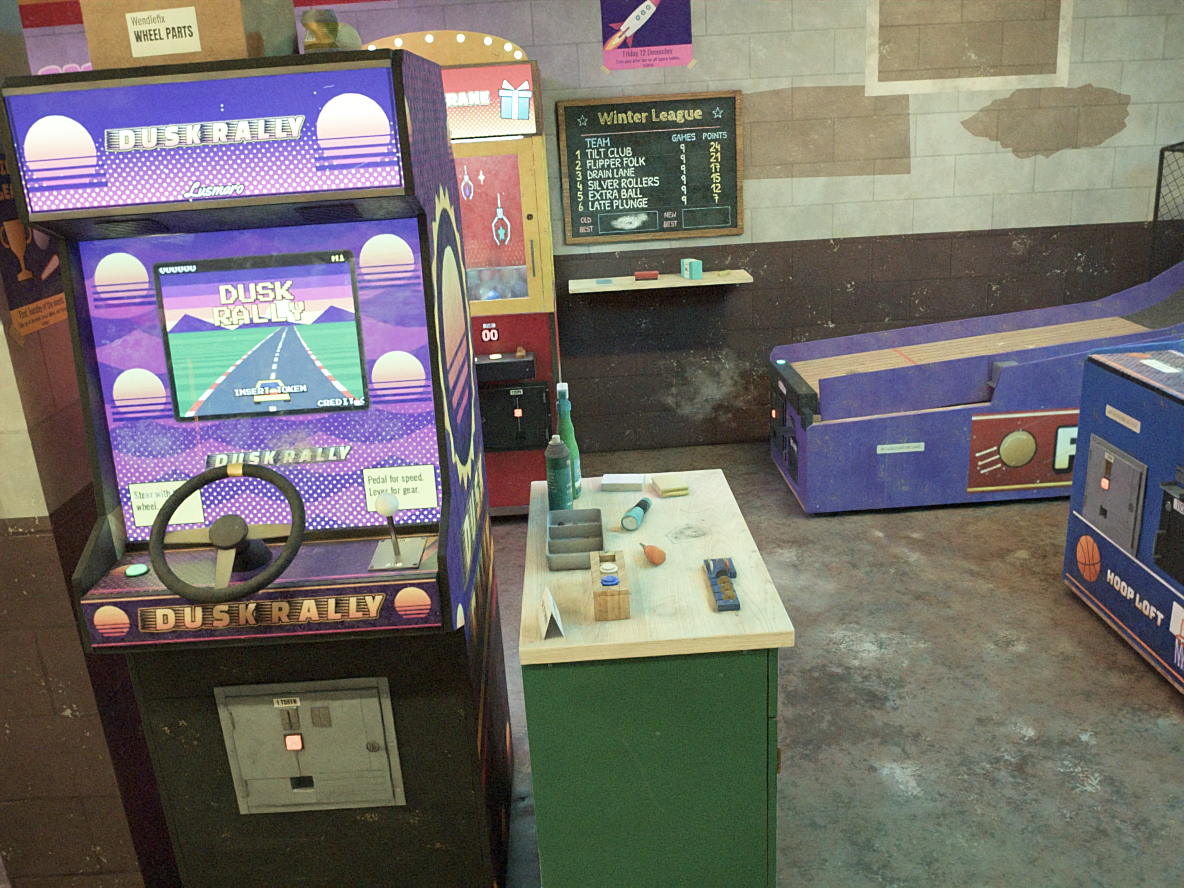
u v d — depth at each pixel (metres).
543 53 4.676
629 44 4.673
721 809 1.844
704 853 1.875
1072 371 4.120
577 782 1.816
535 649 1.712
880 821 2.475
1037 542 3.943
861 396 4.248
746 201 4.921
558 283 5.022
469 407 2.251
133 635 1.739
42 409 1.890
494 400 4.230
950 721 2.854
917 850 2.370
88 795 2.090
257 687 1.932
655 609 1.815
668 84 4.736
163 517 1.741
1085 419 3.322
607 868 1.880
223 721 1.954
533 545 2.118
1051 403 4.162
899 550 3.953
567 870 1.879
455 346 2.058
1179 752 2.646
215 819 2.034
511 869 2.395
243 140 1.604
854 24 4.673
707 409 5.255
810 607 3.554
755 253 5.003
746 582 1.896
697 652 1.724
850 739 2.805
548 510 2.301
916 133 4.840
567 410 2.318
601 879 1.888
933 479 4.255
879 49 4.711
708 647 1.721
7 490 1.869
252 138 1.603
